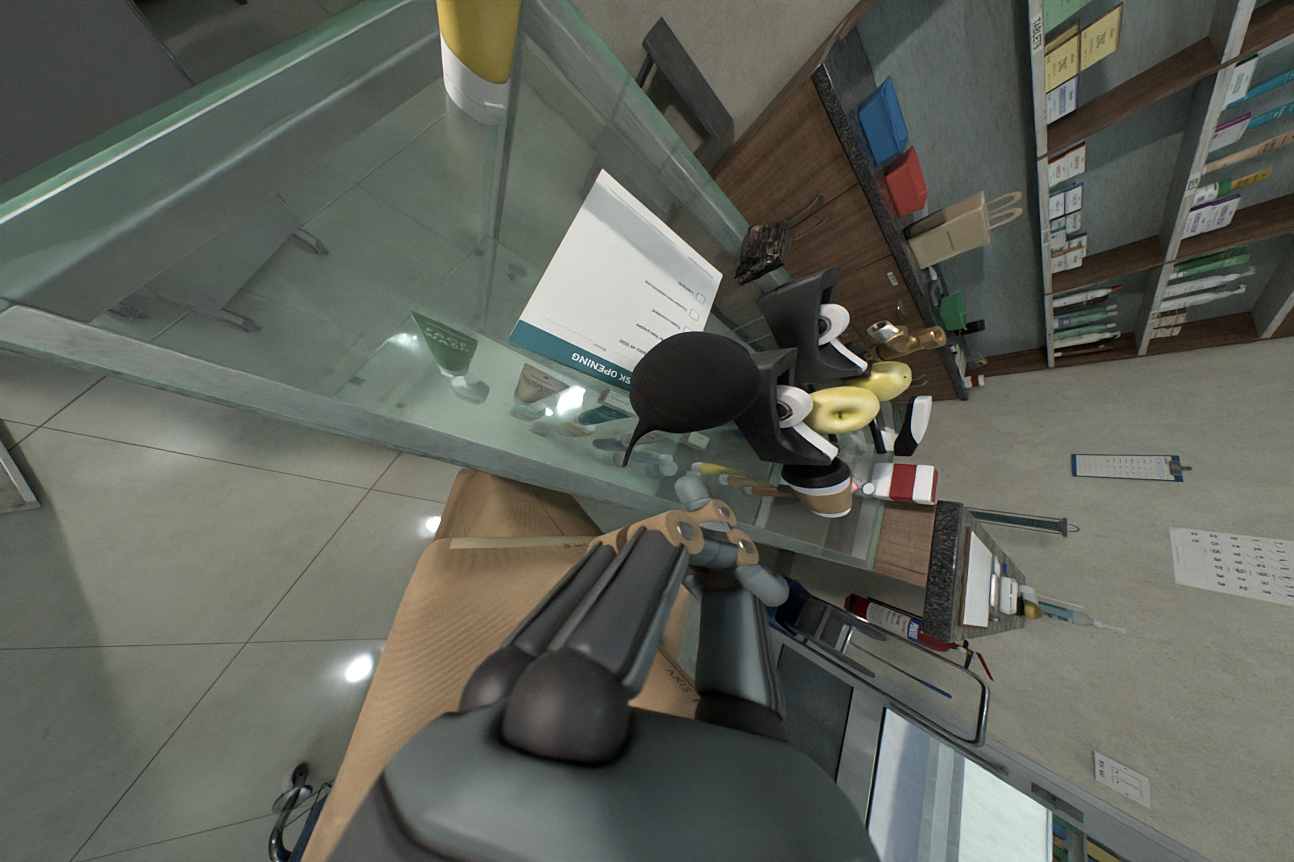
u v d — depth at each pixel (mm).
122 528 630
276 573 753
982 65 807
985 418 1654
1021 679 1137
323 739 797
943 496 1607
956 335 1488
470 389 439
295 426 775
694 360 142
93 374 613
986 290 1395
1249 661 876
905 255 1052
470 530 518
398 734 163
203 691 687
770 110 893
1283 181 852
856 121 798
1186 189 819
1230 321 1199
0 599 557
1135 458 1209
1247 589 930
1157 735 913
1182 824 830
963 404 1769
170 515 664
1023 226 1122
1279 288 1023
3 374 561
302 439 781
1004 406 1620
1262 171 817
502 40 129
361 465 847
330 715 805
